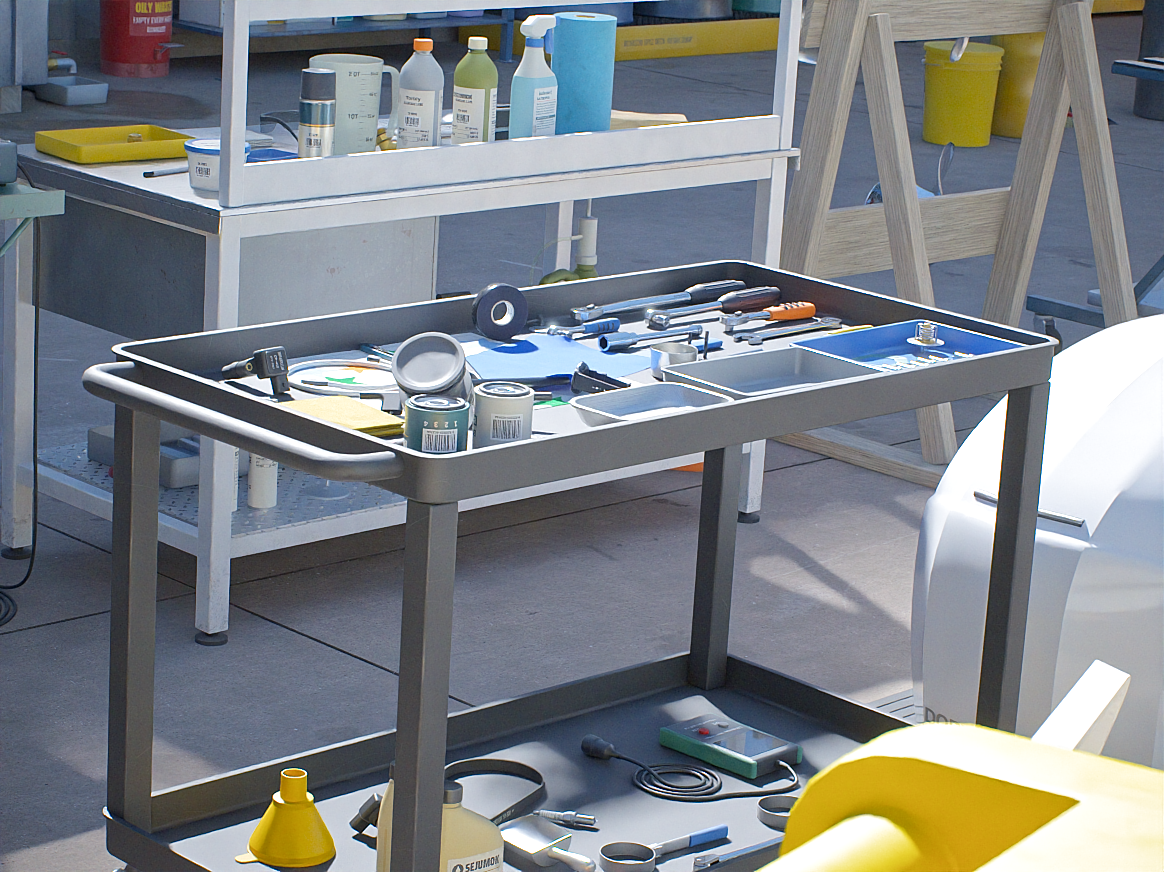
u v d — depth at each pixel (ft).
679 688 15.908
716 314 15.018
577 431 11.933
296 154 18.547
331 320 13.668
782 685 15.693
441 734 11.806
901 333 14.463
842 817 4.555
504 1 18.208
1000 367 13.813
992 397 24.937
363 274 18.165
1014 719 14.570
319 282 17.934
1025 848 4.120
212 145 17.564
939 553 16.224
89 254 18.264
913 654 16.856
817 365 13.683
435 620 11.642
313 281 17.899
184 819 13.713
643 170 19.340
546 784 14.451
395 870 11.947
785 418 12.815
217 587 17.680
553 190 18.913
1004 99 39.049
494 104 18.754
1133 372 16.553
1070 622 15.681
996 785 4.398
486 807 14.119
